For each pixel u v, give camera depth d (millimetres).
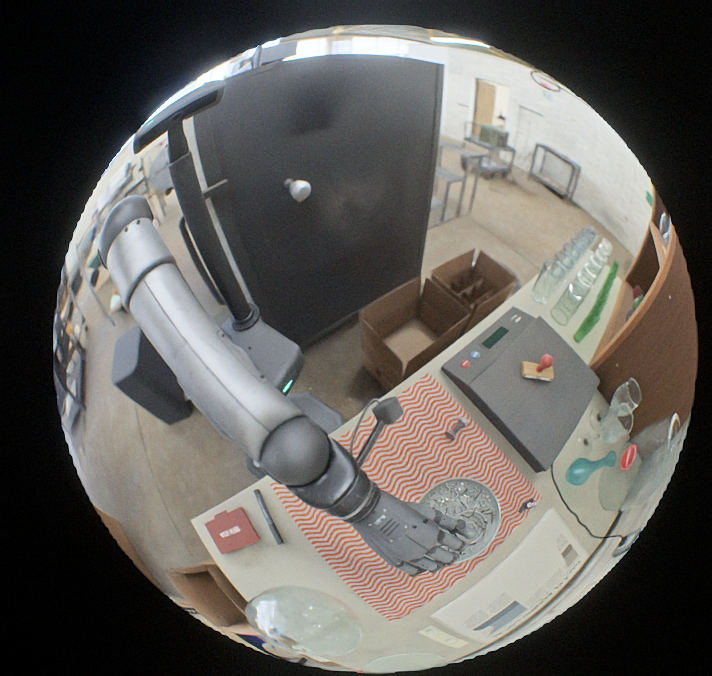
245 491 515
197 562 965
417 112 872
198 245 446
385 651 272
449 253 2317
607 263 2510
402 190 1225
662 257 281
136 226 180
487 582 383
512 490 514
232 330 669
